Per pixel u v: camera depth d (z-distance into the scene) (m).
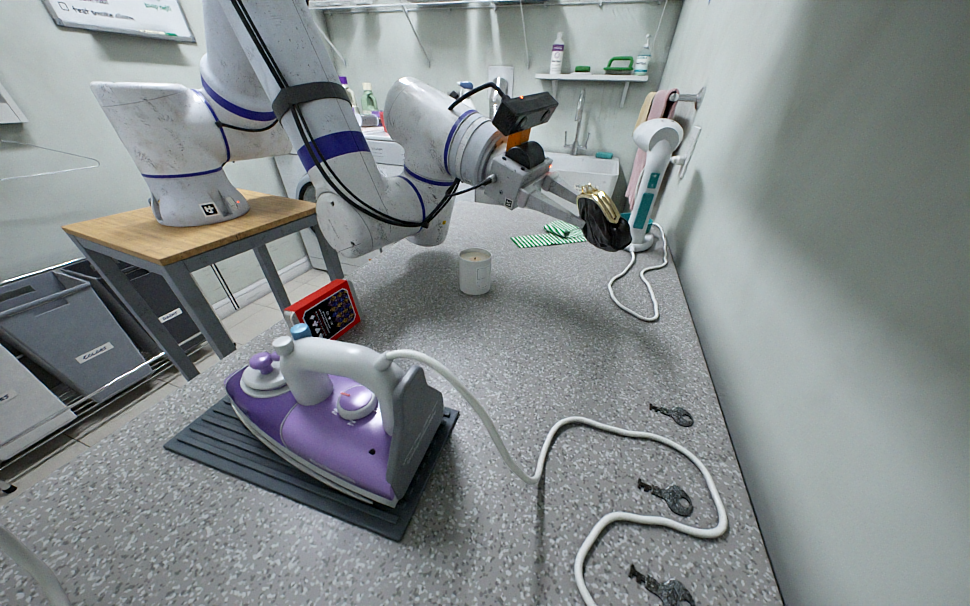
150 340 1.432
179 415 0.331
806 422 0.255
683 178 0.807
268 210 0.875
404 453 0.236
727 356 0.399
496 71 1.994
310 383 0.258
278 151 0.881
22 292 1.216
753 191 0.429
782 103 0.406
